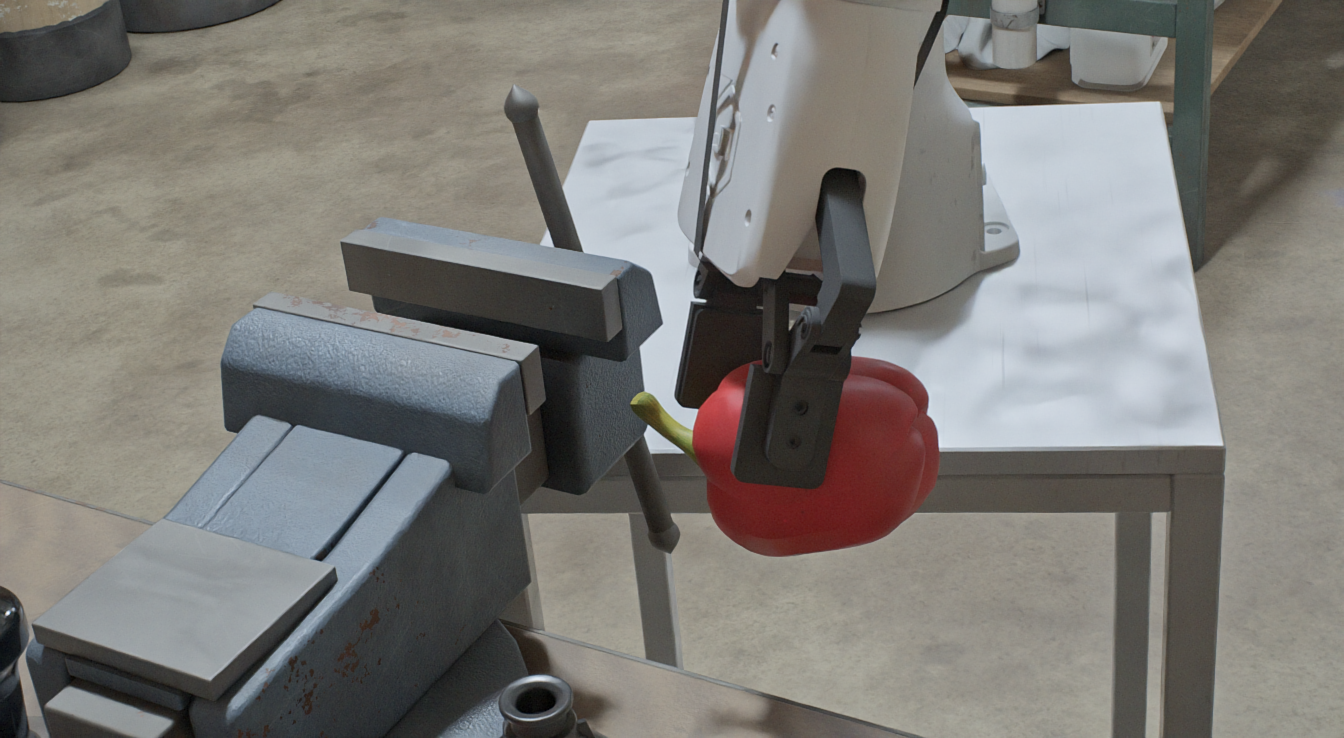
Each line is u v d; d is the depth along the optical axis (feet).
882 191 2.208
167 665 2.228
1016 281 3.738
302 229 10.779
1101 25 9.147
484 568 2.594
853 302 2.126
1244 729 6.799
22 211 11.313
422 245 2.784
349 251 2.821
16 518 3.116
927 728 6.951
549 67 12.404
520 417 2.508
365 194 11.081
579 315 2.667
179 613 2.308
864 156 2.192
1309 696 6.908
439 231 2.824
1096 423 3.308
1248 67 11.427
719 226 2.295
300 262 10.447
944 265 3.715
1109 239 3.844
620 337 2.706
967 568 7.701
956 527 7.933
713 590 7.732
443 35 13.039
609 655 2.694
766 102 2.198
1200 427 3.270
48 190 11.526
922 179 3.643
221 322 9.965
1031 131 4.286
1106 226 3.890
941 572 7.695
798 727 2.536
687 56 12.347
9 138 12.241
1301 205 9.954
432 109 12.012
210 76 12.806
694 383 2.526
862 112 2.181
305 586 2.330
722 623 7.553
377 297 2.895
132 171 11.645
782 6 2.196
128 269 10.564
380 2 13.680
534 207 10.744
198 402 9.317
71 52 12.654
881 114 2.189
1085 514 7.927
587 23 12.982
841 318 2.146
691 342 2.512
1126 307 3.620
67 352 9.849
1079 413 3.339
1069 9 9.186
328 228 10.760
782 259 2.201
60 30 12.567
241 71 12.830
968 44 9.975
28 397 9.506
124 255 10.711
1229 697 6.942
